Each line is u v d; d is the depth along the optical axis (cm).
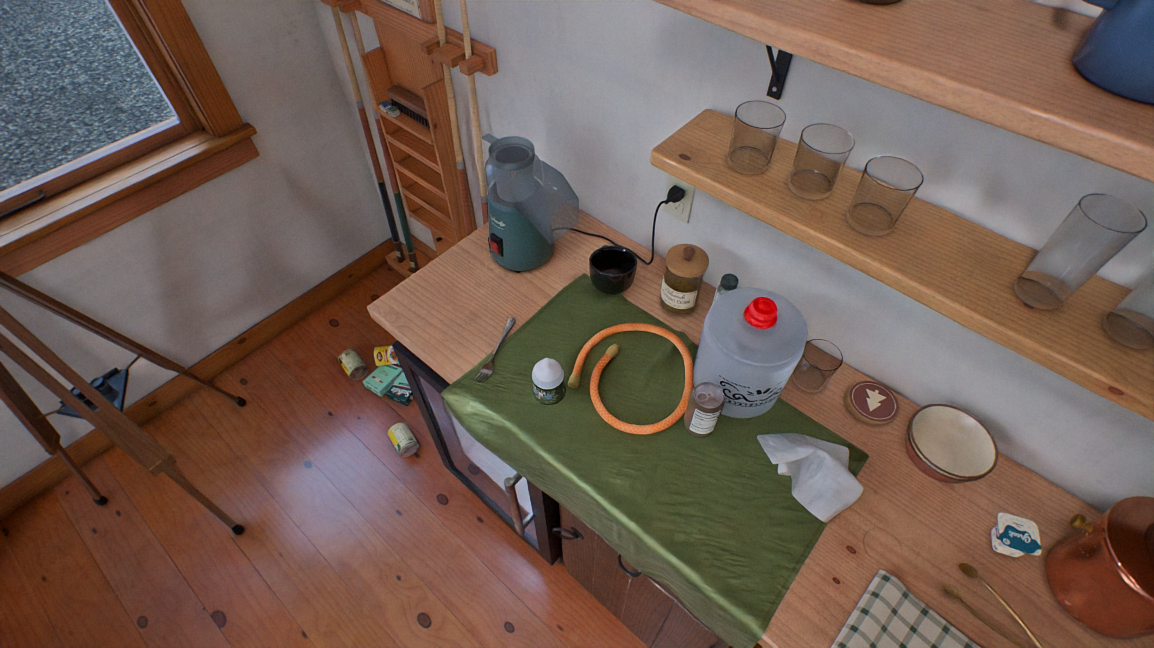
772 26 67.3
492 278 142.2
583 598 182.6
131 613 179.7
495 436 120.7
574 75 129.7
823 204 92.7
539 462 115.9
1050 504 107.4
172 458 169.2
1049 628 94.7
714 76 106.2
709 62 105.2
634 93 121.3
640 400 120.9
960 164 87.4
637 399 121.1
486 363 125.9
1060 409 100.4
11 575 186.6
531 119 149.3
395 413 223.3
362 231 253.7
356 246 255.5
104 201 168.6
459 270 143.9
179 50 165.5
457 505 201.0
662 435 115.8
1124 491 101.7
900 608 95.6
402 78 175.7
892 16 67.7
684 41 106.0
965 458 110.1
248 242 215.1
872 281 110.2
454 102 159.6
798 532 104.1
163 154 180.9
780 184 95.7
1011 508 107.0
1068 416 100.2
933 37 64.6
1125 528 86.6
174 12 160.0
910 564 100.8
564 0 118.8
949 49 62.9
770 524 105.0
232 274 216.9
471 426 121.5
